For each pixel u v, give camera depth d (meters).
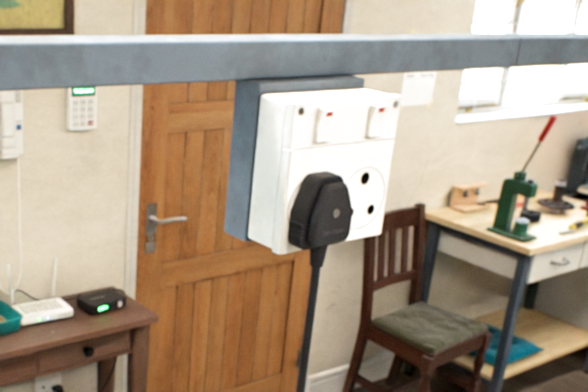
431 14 3.538
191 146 3.032
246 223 0.699
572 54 0.928
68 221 2.815
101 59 0.582
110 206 2.896
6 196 2.646
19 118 2.558
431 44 0.782
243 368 3.612
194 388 3.473
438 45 0.788
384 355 4.165
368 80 3.447
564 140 4.511
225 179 3.183
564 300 4.630
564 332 4.405
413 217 3.796
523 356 4.038
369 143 0.692
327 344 3.886
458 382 3.881
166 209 3.062
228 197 0.711
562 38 0.906
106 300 2.779
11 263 2.739
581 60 0.942
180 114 2.943
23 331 2.605
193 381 3.455
